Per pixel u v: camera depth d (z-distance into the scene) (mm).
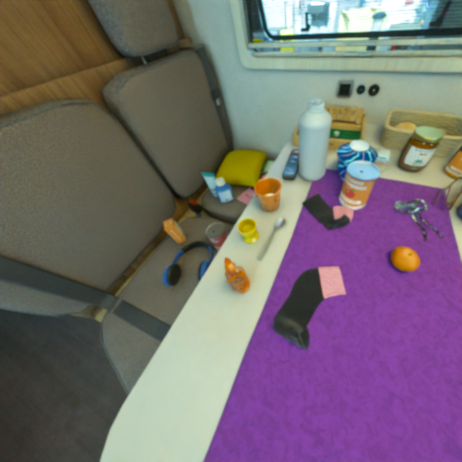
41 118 444
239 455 252
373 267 401
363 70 702
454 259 399
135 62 673
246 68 850
